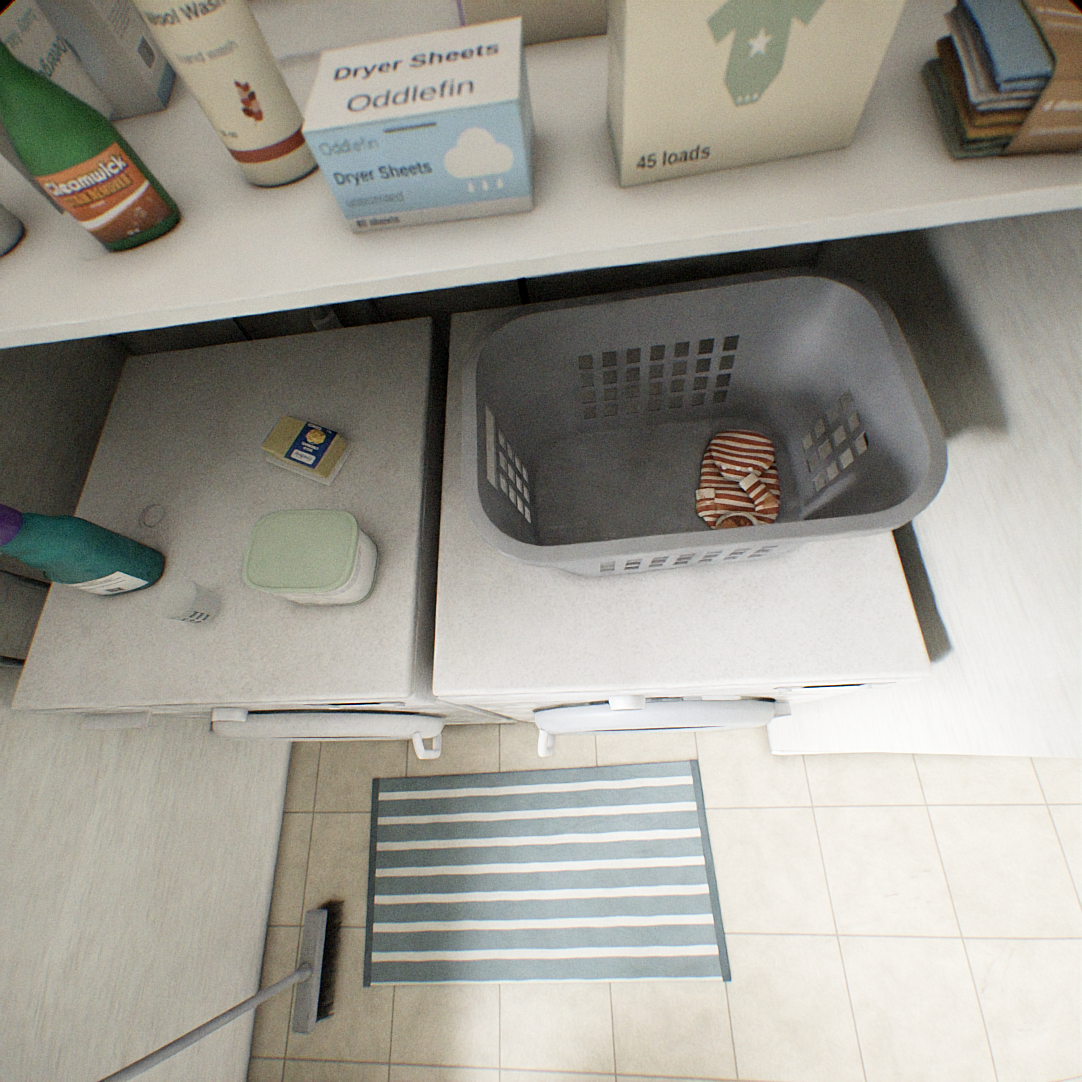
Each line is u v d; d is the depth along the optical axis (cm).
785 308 67.7
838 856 143.2
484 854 154.5
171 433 100.2
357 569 76.6
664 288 66.0
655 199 43.4
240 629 83.3
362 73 40.8
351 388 98.0
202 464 96.4
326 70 41.7
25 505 96.8
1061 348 51.4
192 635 84.0
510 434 75.7
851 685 73.6
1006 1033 126.0
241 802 148.1
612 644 74.7
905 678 70.5
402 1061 139.7
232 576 87.0
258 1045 145.3
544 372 75.4
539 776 160.2
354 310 113.1
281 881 159.5
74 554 74.7
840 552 75.1
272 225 48.9
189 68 41.9
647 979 138.7
